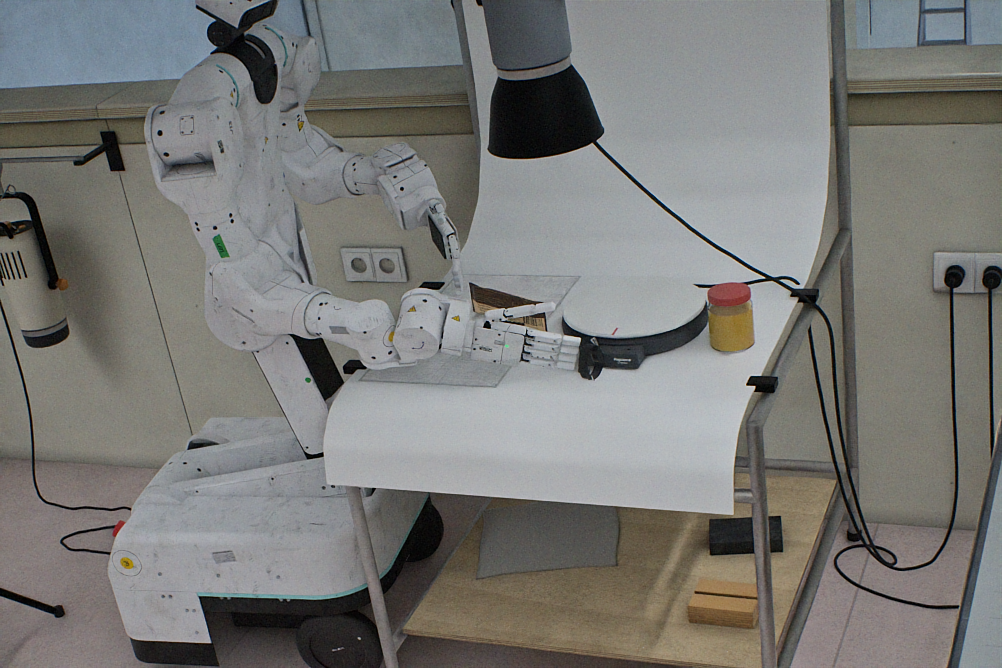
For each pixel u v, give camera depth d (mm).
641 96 2967
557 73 2358
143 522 3141
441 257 3446
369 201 3438
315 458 3121
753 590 2830
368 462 2599
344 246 3529
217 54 2690
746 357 2526
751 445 2391
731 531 3028
